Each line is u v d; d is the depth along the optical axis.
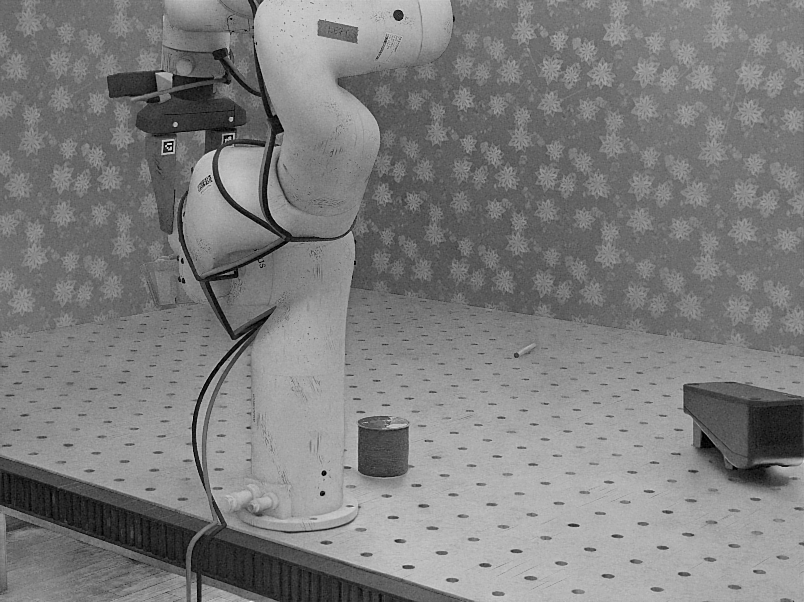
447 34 1.247
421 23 1.229
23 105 2.344
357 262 2.894
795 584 1.331
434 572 1.349
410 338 2.420
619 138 2.487
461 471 1.671
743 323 2.384
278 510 1.459
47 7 2.356
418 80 2.743
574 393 2.056
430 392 2.055
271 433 1.458
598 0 2.479
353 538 1.438
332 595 1.350
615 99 2.483
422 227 2.780
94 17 2.433
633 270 2.502
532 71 2.581
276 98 1.213
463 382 2.111
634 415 1.938
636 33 2.442
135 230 2.560
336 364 1.462
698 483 1.639
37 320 2.418
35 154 2.374
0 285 2.351
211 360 2.227
